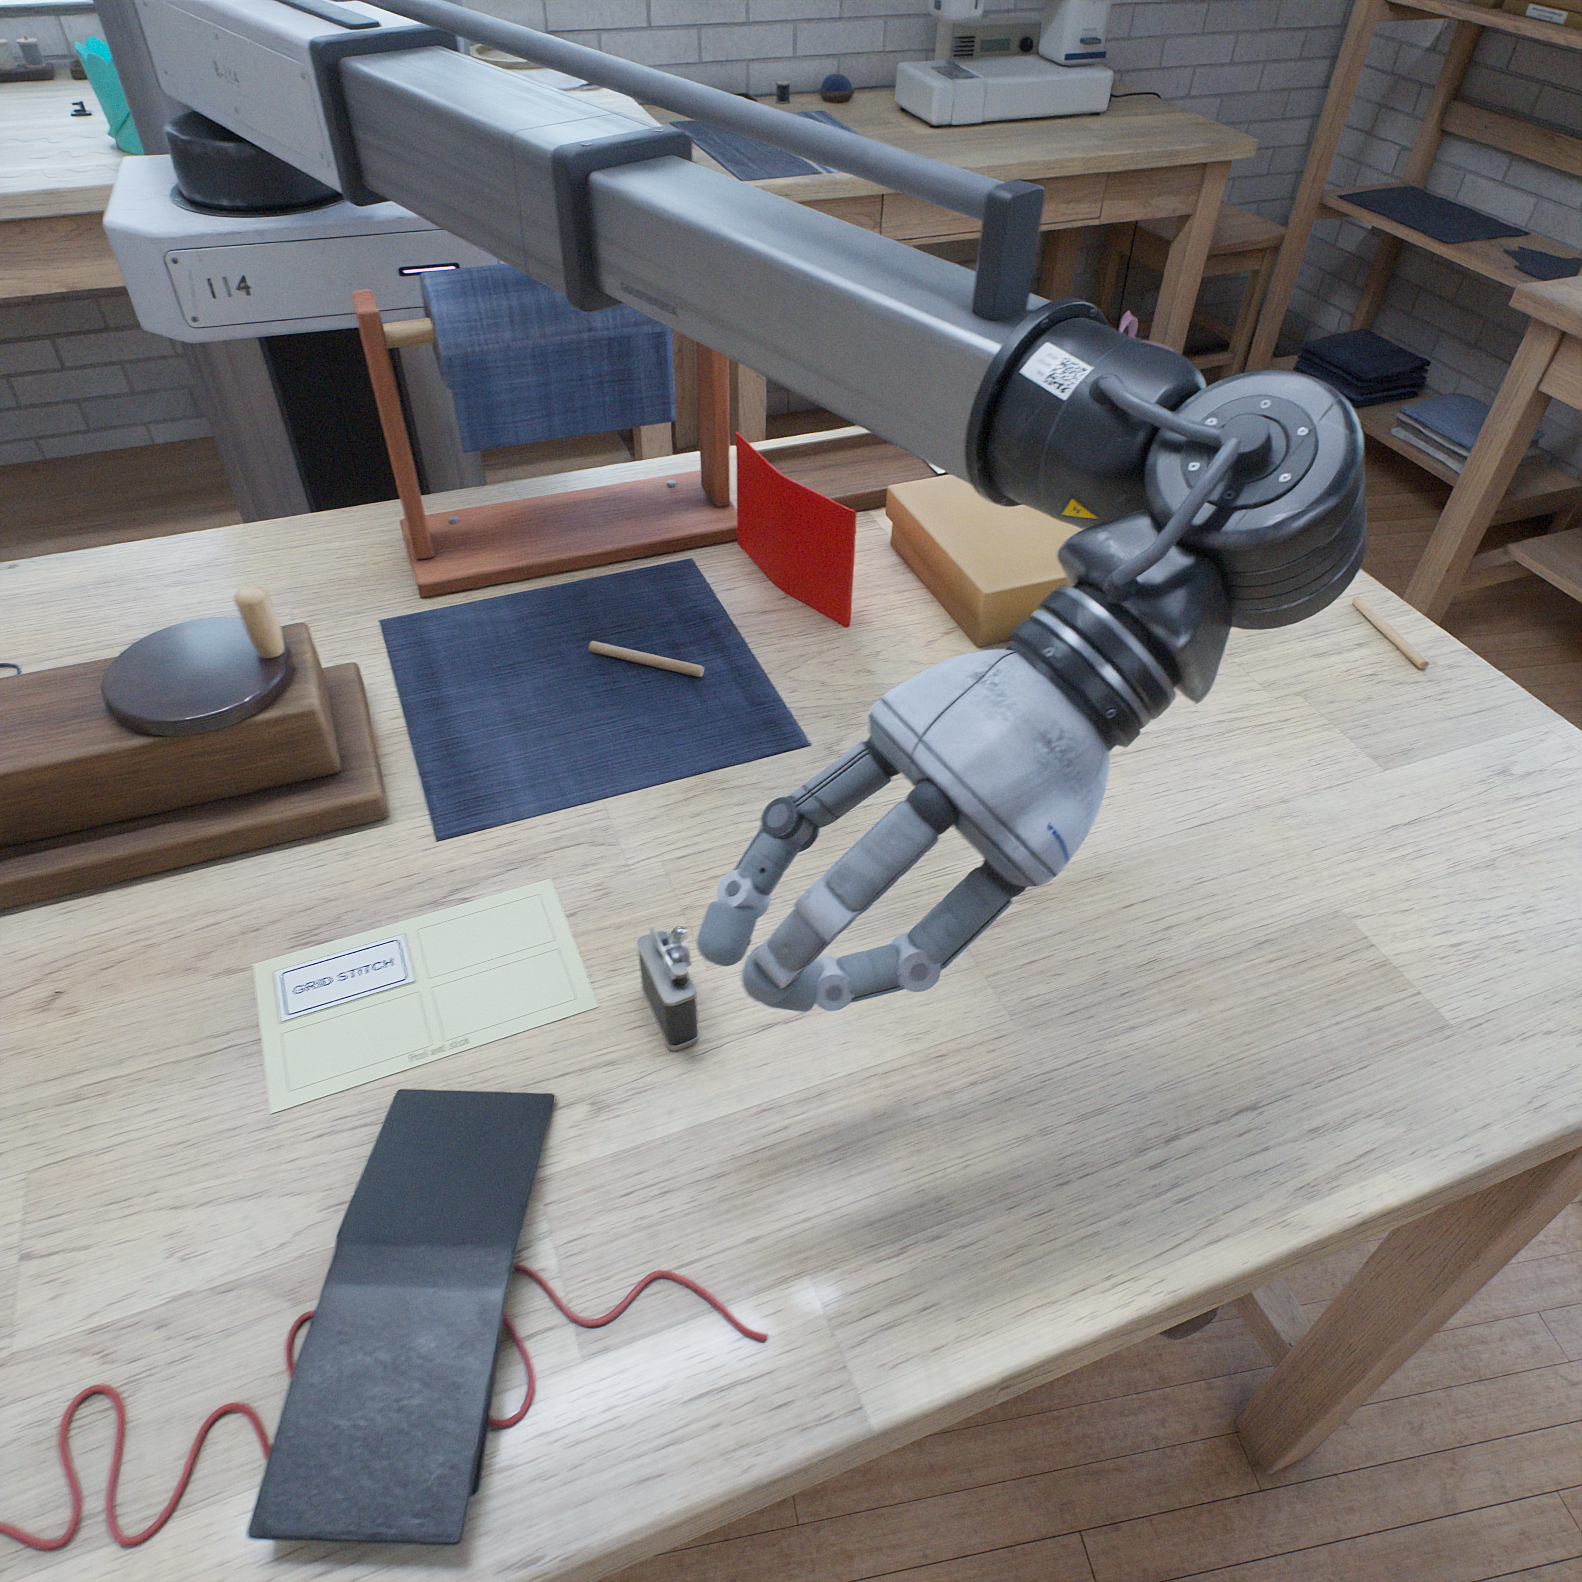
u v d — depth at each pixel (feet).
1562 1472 3.997
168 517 7.147
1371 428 8.943
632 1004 1.929
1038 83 7.609
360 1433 1.389
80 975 1.944
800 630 2.727
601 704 2.502
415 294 3.264
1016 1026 1.915
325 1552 1.348
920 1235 1.648
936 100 7.441
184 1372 1.489
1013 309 1.486
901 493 2.882
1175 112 8.065
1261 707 2.556
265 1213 1.648
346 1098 1.786
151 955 1.979
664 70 7.810
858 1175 1.713
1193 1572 3.754
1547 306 5.952
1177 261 8.181
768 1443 1.445
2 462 7.872
